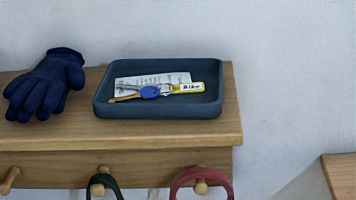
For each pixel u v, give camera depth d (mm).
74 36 679
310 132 759
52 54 667
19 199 858
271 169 801
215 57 692
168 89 618
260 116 744
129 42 683
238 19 660
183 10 655
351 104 729
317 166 796
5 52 695
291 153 782
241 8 651
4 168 794
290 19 657
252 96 725
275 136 764
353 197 682
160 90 617
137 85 624
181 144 541
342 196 686
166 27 669
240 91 721
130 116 564
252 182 818
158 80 641
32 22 668
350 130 755
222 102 593
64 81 614
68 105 608
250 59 692
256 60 693
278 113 741
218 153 762
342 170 739
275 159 790
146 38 679
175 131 544
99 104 561
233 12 654
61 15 662
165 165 778
